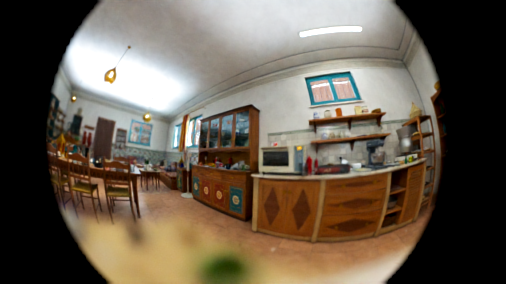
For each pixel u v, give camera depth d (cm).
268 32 131.1
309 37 124.7
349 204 74.9
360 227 56.4
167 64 181.9
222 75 244.9
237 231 126.4
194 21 102.0
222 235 113.5
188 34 124.0
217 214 176.1
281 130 197.3
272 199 125.3
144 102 325.4
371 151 88.4
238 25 120.1
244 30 129.8
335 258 44.2
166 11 67.5
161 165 394.0
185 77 237.9
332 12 63.0
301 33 118.5
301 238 94.2
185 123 360.5
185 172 280.0
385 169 54.8
